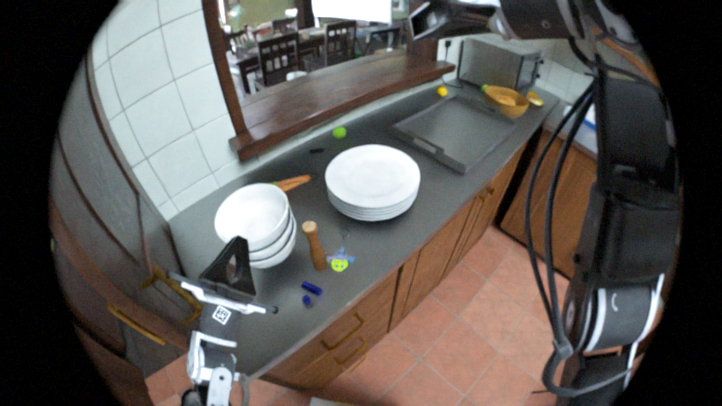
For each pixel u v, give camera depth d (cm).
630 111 8.0
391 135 90.9
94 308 82.9
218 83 57.5
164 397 86.6
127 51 33.8
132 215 38.6
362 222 64.7
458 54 122.9
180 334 32.0
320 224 64.5
